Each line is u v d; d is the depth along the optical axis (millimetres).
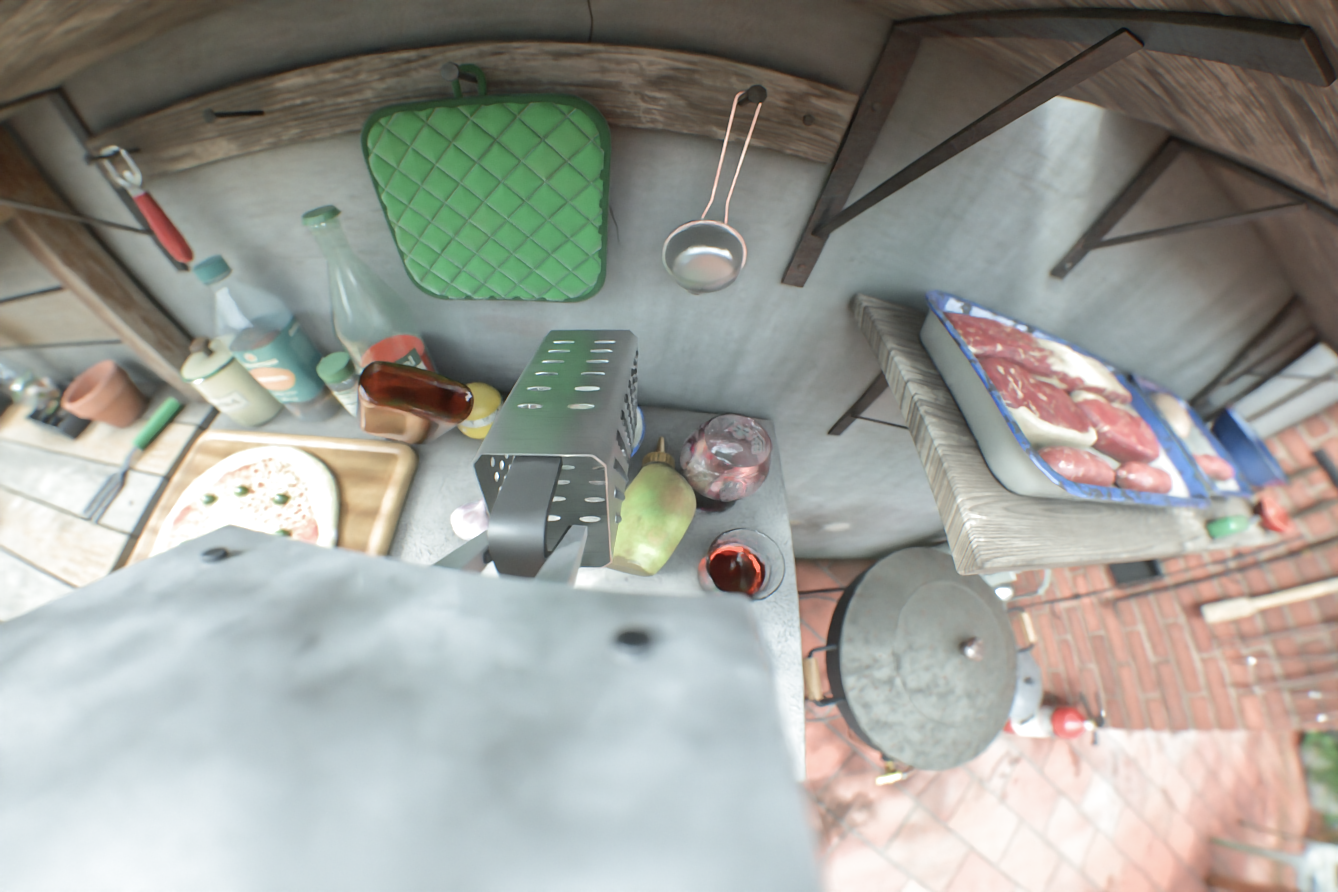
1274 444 390
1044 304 301
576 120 182
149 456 367
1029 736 931
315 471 363
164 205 205
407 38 145
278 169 211
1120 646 730
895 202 247
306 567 58
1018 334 266
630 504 385
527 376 214
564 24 150
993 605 576
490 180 216
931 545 1186
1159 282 229
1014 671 504
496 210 239
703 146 229
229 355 339
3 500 246
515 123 181
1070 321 311
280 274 314
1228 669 403
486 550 126
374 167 196
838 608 620
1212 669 443
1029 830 711
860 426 554
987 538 188
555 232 258
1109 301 272
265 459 361
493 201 232
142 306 287
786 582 400
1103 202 188
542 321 403
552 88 179
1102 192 181
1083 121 141
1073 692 836
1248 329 224
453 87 158
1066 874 577
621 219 291
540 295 316
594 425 167
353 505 363
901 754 433
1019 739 927
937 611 543
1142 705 596
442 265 280
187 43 98
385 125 171
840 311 364
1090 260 240
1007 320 289
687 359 451
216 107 139
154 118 126
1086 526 205
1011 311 321
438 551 372
